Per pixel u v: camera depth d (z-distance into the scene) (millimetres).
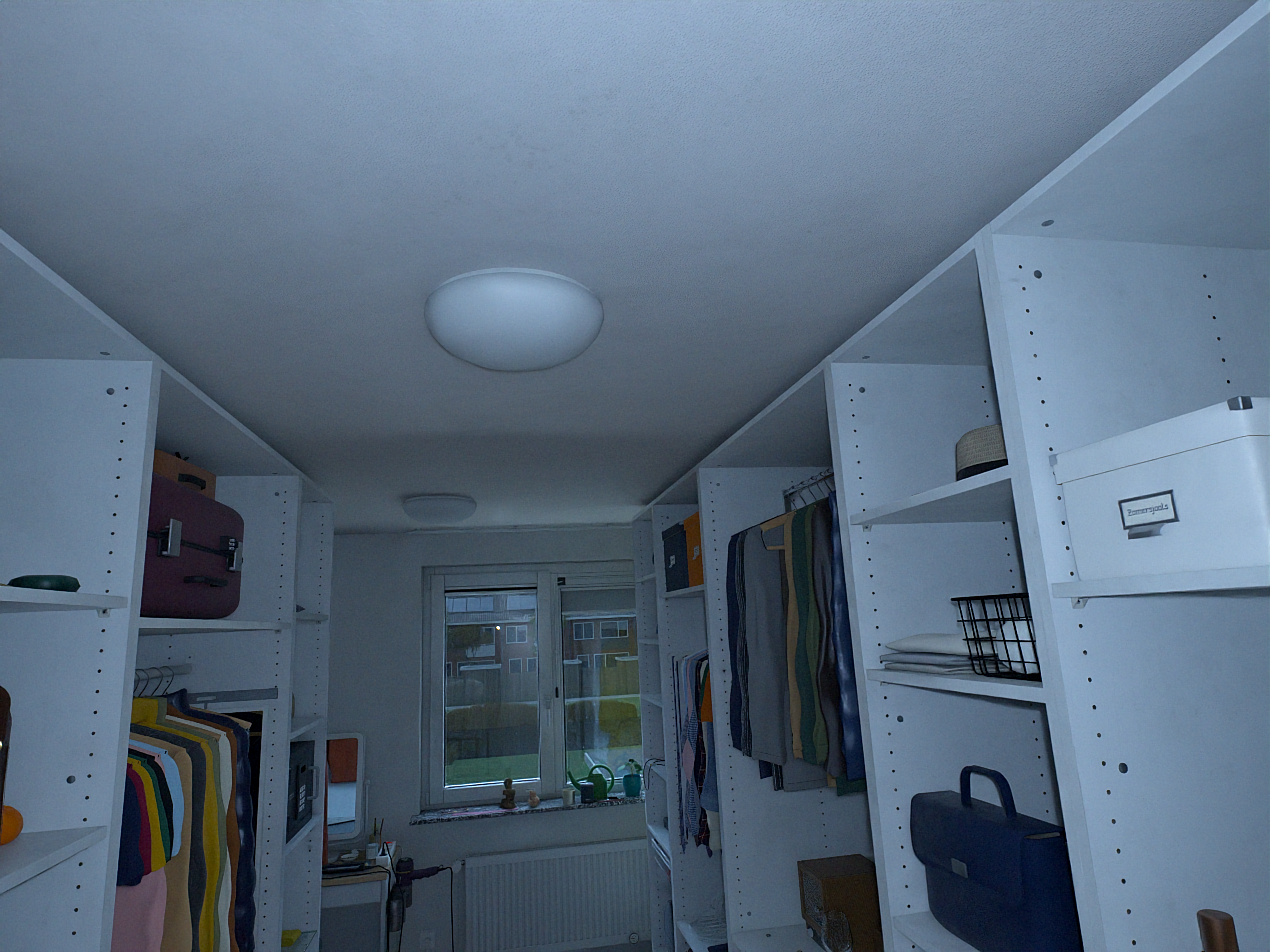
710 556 2383
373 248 1099
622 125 855
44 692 1162
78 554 1212
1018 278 991
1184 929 842
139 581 1241
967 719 1374
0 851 1019
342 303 1275
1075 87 829
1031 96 840
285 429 2019
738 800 2239
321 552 2693
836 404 1462
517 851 3886
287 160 888
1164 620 922
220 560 1769
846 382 1476
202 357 1484
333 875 3416
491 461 2524
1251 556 688
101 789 1149
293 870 2467
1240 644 935
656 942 3261
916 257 1211
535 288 1174
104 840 1136
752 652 2061
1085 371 980
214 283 1182
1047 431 949
